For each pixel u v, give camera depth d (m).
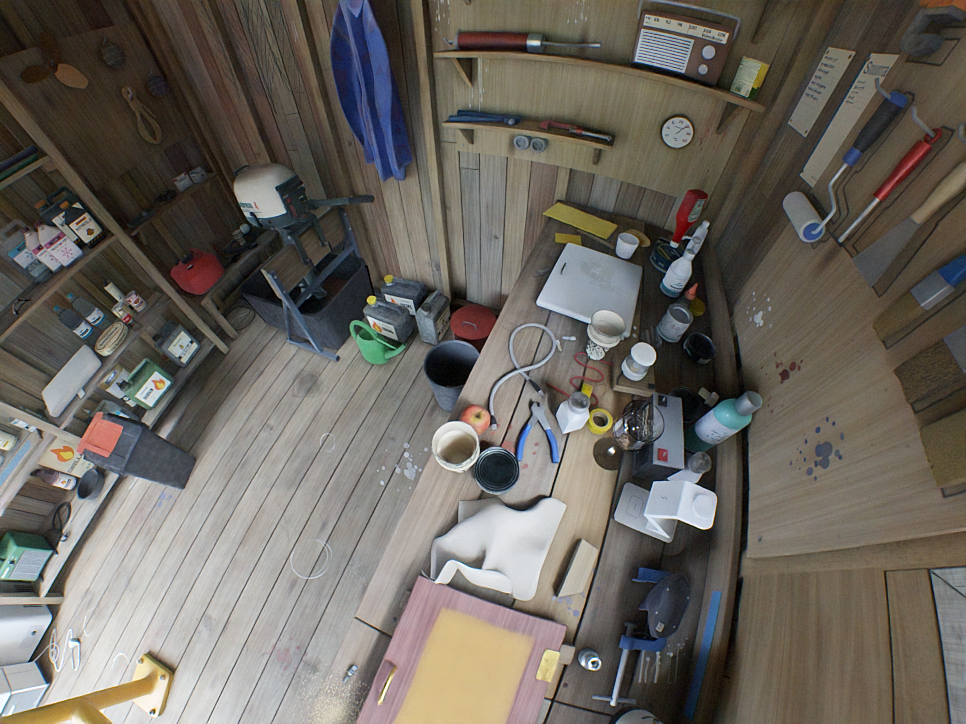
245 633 0.992
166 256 1.525
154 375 1.410
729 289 0.837
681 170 0.878
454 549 0.498
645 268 0.928
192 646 0.918
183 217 1.540
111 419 1.015
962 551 0.121
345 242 1.761
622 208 1.146
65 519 1.025
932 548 0.146
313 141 1.338
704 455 0.498
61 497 1.088
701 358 0.701
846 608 0.204
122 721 0.664
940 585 0.128
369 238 1.833
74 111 0.732
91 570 1.011
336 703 0.355
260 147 1.394
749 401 0.430
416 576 0.484
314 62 0.949
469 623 0.414
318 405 1.644
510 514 0.504
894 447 0.210
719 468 0.562
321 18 0.809
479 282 1.826
